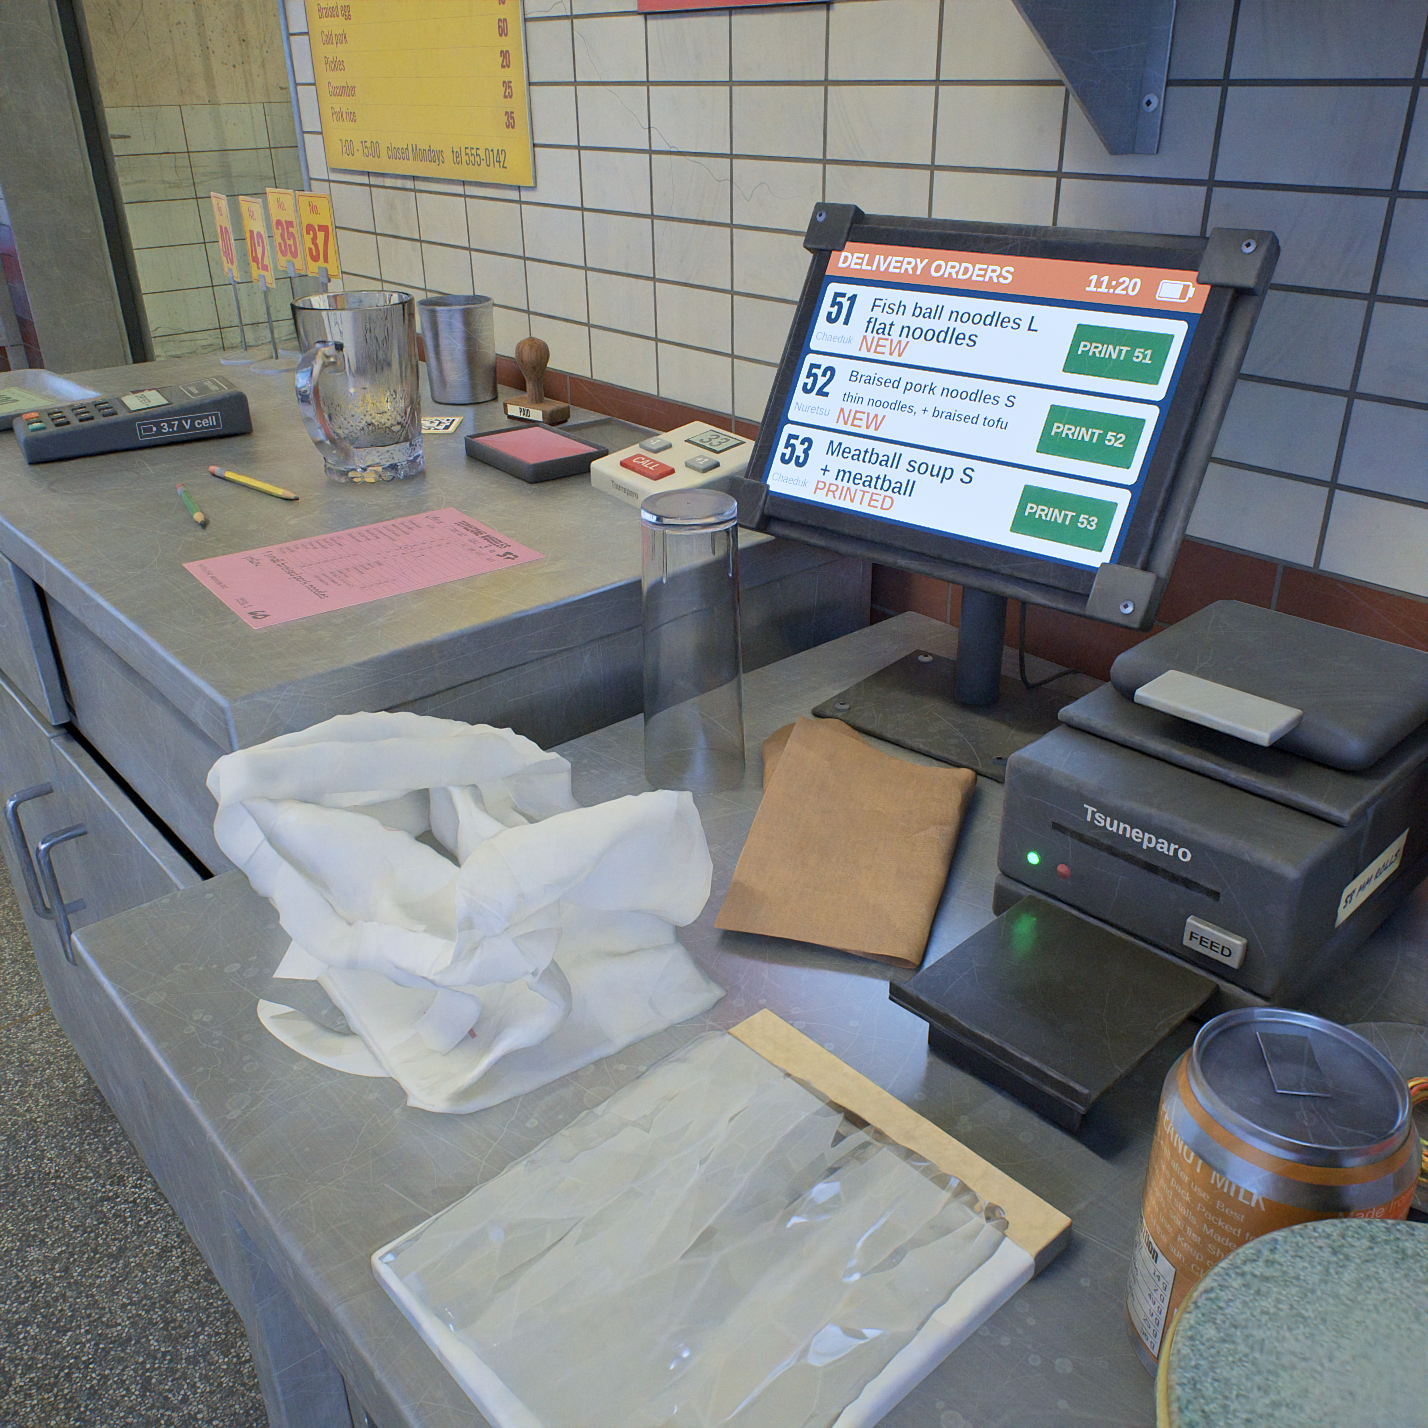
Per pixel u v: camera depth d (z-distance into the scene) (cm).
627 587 79.7
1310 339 69.7
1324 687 54.9
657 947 57.5
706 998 55.5
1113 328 64.7
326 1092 51.2
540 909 49.7
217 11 294.9
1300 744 53.1
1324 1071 35.2
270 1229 45.7
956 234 70.8
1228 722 52.3
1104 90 70.1
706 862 56.6
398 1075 51.4
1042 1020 50.0
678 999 55.6
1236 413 74.1
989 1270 41.8
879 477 71.9
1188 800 52.5
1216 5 68.1
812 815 65.9
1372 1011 54.7
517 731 79.1
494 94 118.3
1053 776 54.8
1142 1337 38.3
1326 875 50.0
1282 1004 51.5
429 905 54.4
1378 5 62.4
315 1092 51.2
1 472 103.0
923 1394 39.2
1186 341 62.5
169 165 299.0
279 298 325.8
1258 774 52.7
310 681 67.6
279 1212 45.8
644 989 55.7
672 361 111.3
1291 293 69.7
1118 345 64.4
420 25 124.0
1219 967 51.7
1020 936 54.9
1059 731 58.0
